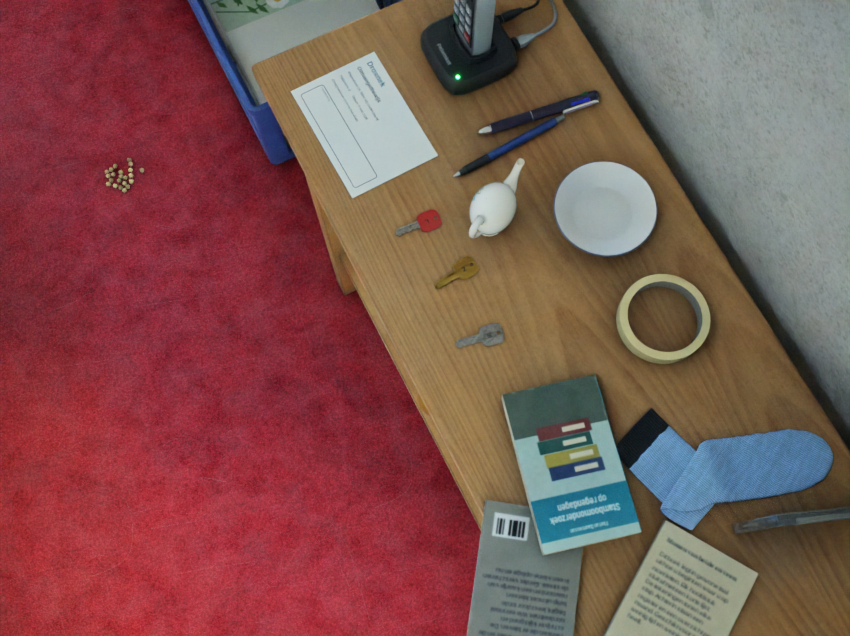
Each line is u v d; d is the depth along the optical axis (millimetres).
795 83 804
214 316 1785
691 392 973
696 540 922
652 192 1009
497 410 968
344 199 1033
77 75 1928
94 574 1654
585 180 1023
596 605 915
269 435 1722
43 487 1696
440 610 1638
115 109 1906
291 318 1784
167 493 1693
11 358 1762
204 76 1927
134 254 1820
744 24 833
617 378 977
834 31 727
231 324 1781
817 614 913
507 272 1009
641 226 1007
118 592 1645
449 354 984
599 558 927
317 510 1685
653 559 917
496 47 1044
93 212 1844
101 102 1910
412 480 1700
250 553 1664
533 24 1094
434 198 1033
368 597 1644
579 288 1005
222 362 1760
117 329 1778
